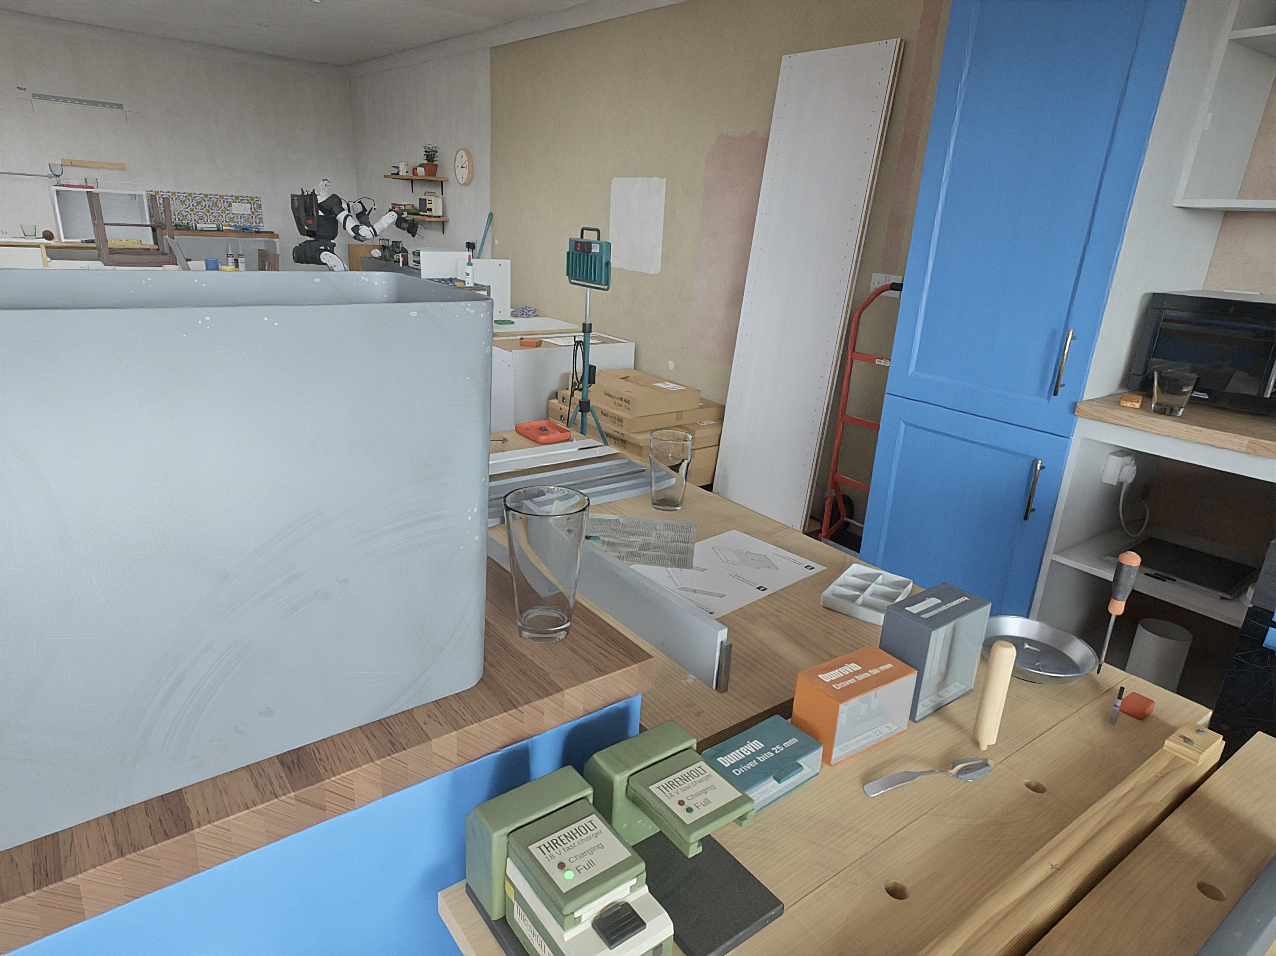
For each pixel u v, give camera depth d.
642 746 0.713
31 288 0.646
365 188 7.686
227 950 0.615
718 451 4.004
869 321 3.375
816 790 0.816
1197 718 0.982
